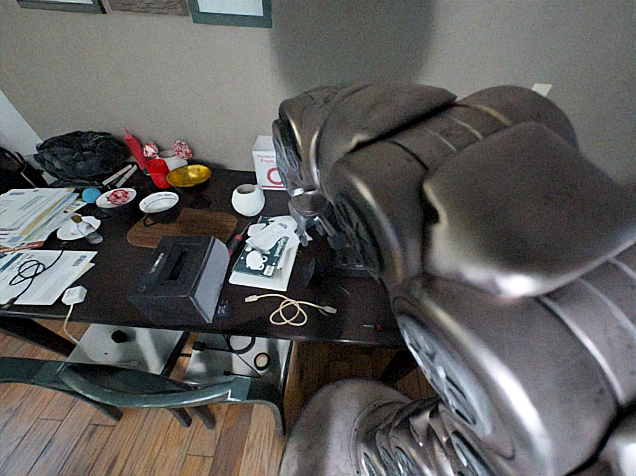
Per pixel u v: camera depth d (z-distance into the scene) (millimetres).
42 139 1281
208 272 665
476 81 966
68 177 1037
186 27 904
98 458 1037
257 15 857
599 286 69
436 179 82
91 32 935
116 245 889
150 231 929
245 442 1099
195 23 894
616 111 1010
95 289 757
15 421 1111
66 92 1101
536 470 67
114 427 1112
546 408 61
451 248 80
